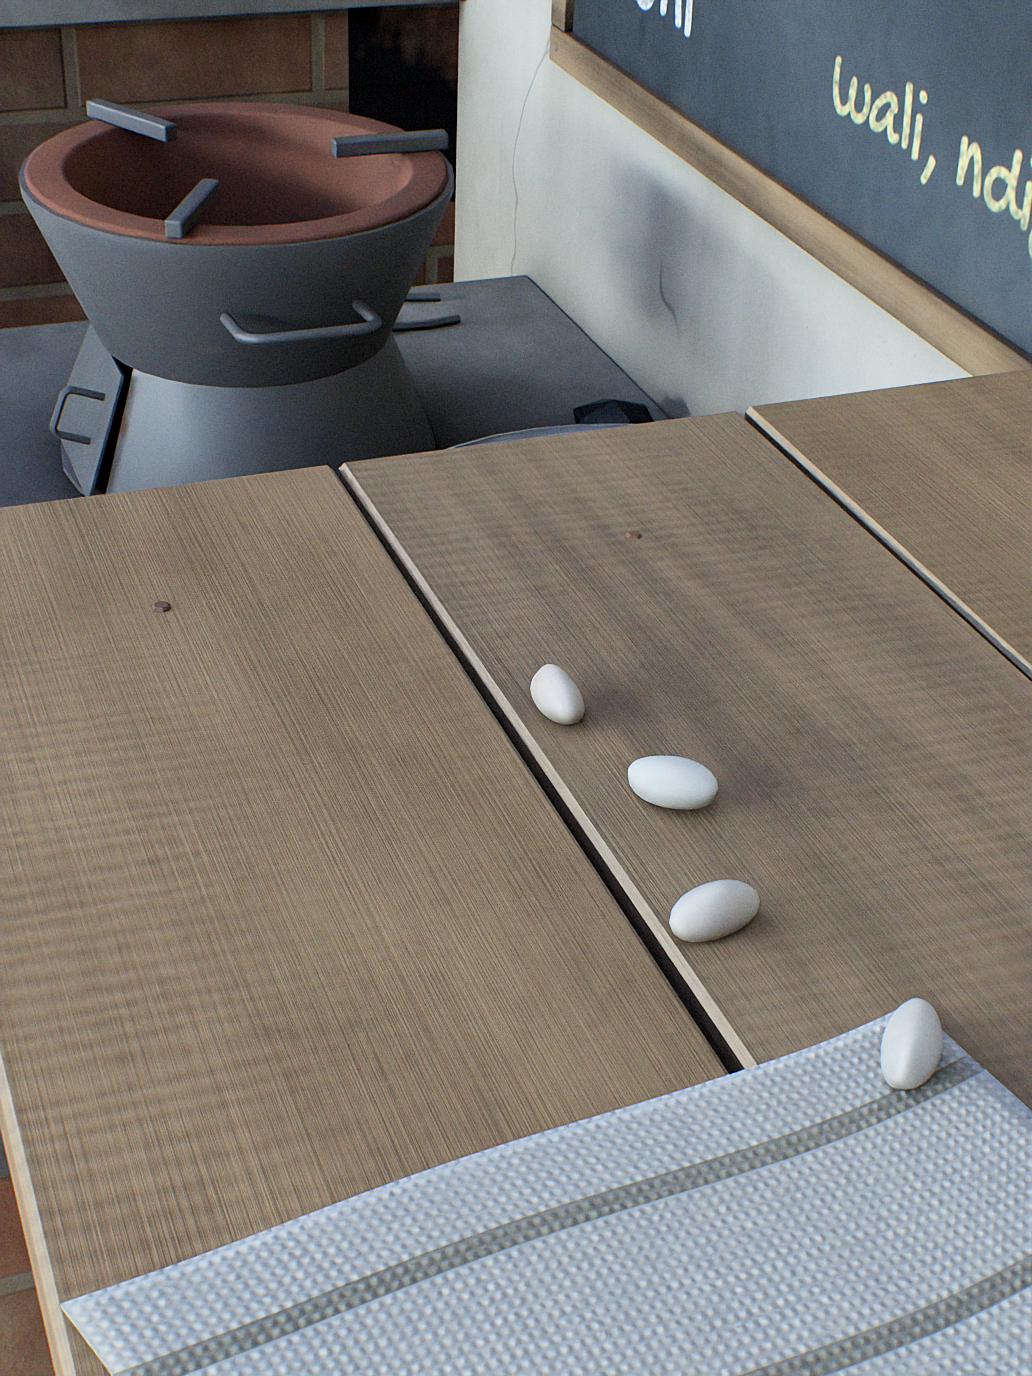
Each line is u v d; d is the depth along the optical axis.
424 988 0.473
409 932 0.489
